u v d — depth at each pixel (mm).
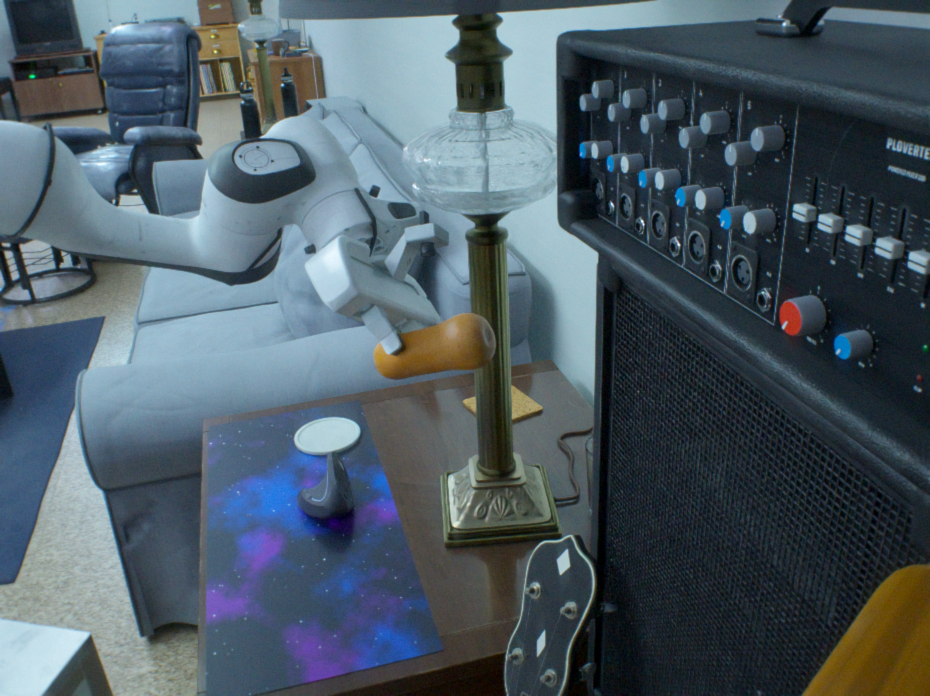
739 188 443
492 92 895
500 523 1046
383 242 925
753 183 430
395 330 893
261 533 1085
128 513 1558
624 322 639
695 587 587
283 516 1117
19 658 1065
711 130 439
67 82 8426
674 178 498
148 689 1576
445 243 869
